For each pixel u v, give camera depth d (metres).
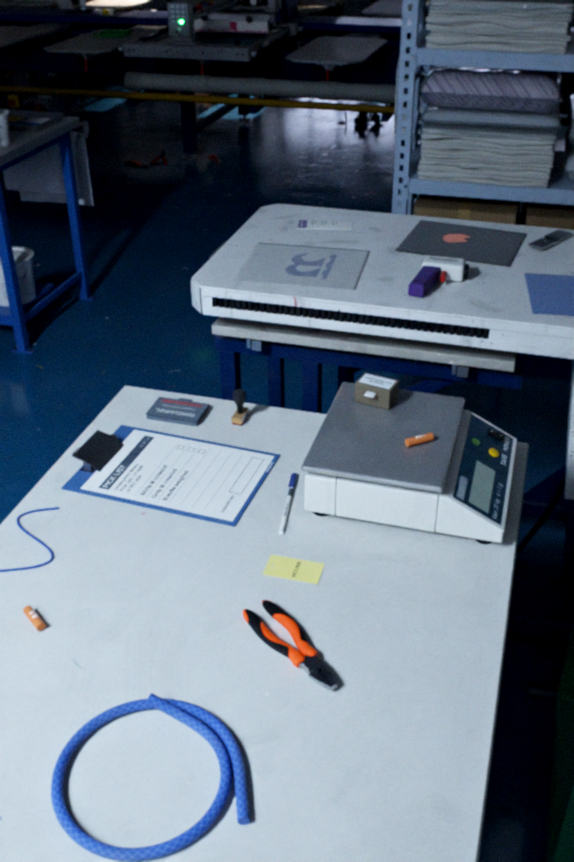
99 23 6.598
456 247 2.188
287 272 2.059
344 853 1.016
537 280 2.013
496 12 3.218
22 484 3.038
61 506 1.577
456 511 1.451
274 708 1.195
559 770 1.862
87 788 1.091
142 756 1.130
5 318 3.802
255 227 2.320
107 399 3.520
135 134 7.033
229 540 1.495
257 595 1.381
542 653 2.370
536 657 2.358
